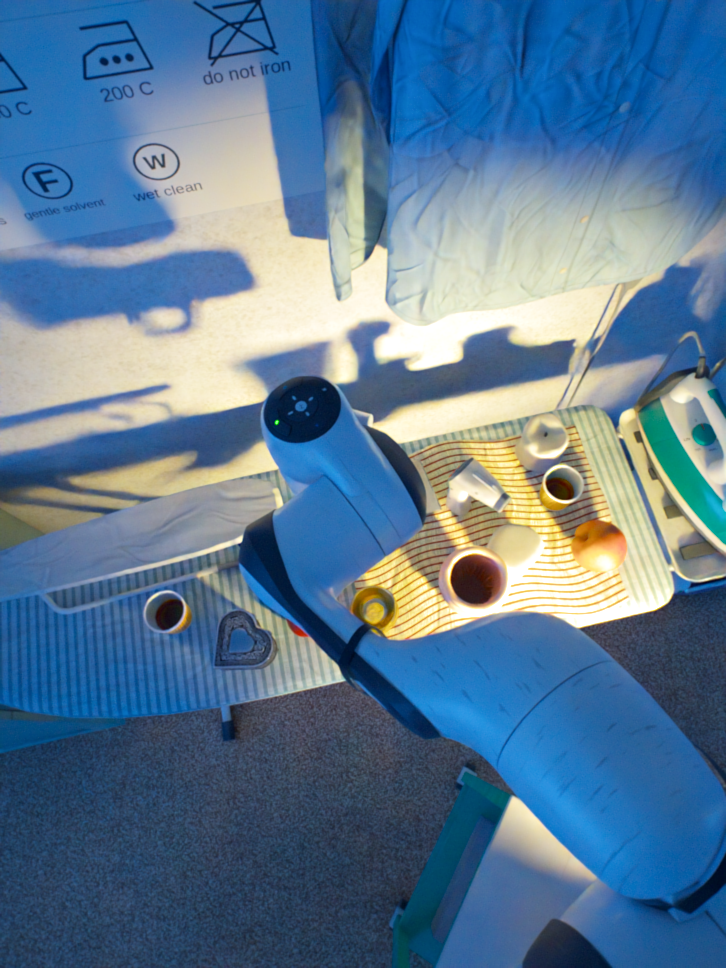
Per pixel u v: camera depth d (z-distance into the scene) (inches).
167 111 25.31
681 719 69.71
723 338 53.55
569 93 23.51
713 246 41.40
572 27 21.24
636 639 72.79
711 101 25.36
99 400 42.52
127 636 40.29
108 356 38.53
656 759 14.94
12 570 37.67
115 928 64.64
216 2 22.18
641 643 72.61
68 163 26.45
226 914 64.72
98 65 23.24
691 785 14.67
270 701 71.70
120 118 25.17
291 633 40.05
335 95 23.74
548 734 15.80
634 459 43.79
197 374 42.21
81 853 67.04
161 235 30.99
